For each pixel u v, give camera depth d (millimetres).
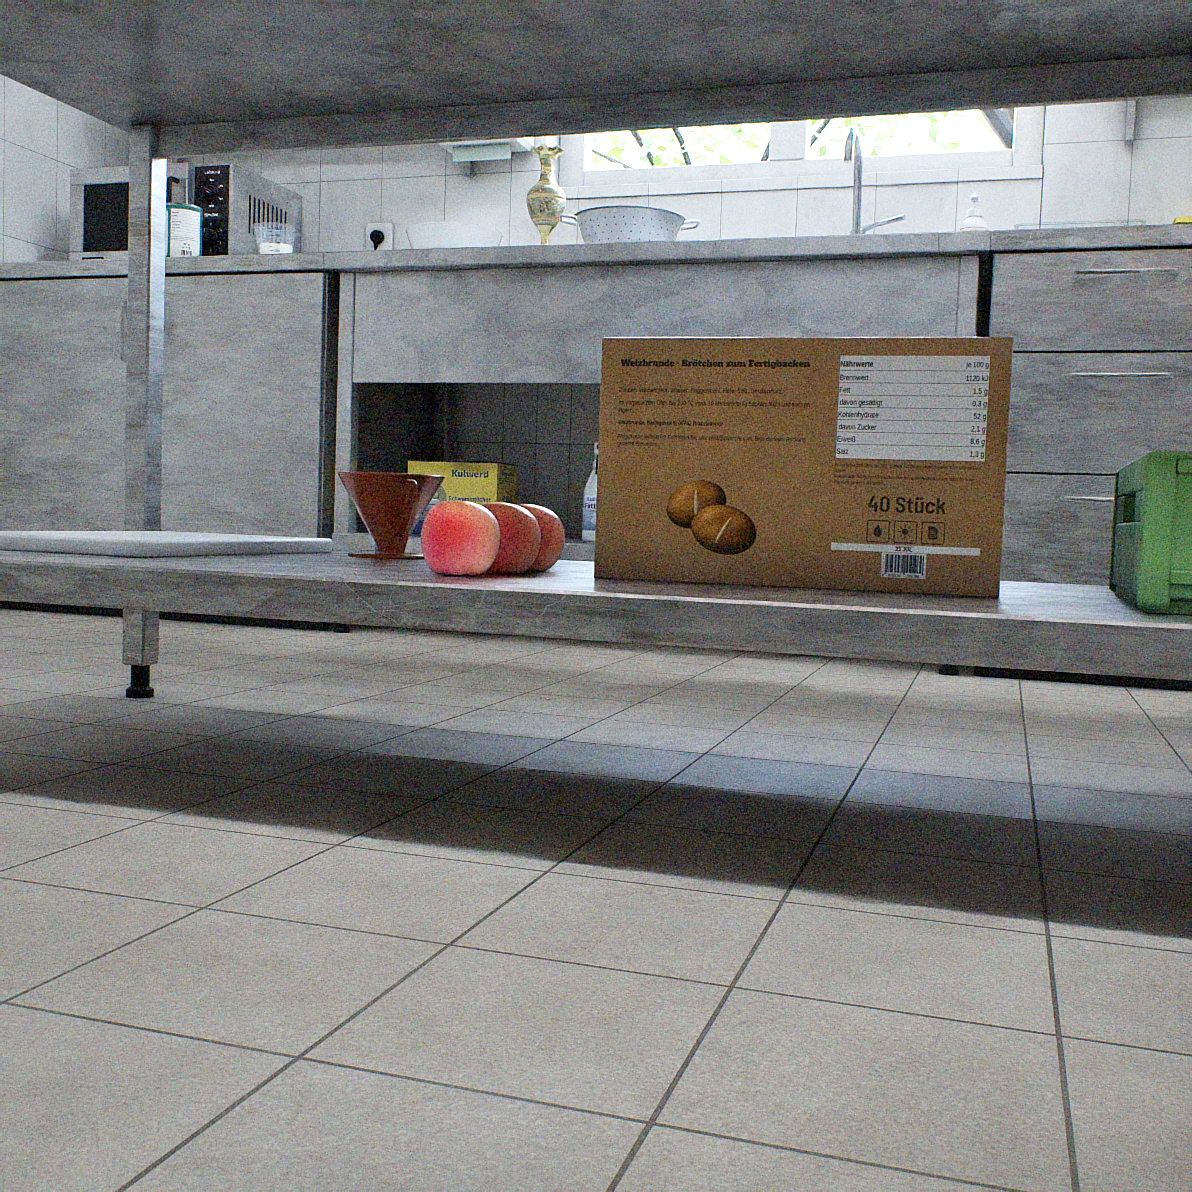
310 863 1076
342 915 942
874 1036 753
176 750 1543
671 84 1635
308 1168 580
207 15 1459
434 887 1020
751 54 1520
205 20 1475
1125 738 1895
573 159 3590
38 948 850
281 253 3024
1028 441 2537
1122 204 3060
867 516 1206
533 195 3119
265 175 3771
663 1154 605
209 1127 615
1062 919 995
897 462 1197
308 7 1425
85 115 3686
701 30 1451
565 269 2853
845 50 1496
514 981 821
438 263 2898
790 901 1017
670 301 2782
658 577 1261
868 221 3244
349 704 1953
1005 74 1531
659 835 1214
